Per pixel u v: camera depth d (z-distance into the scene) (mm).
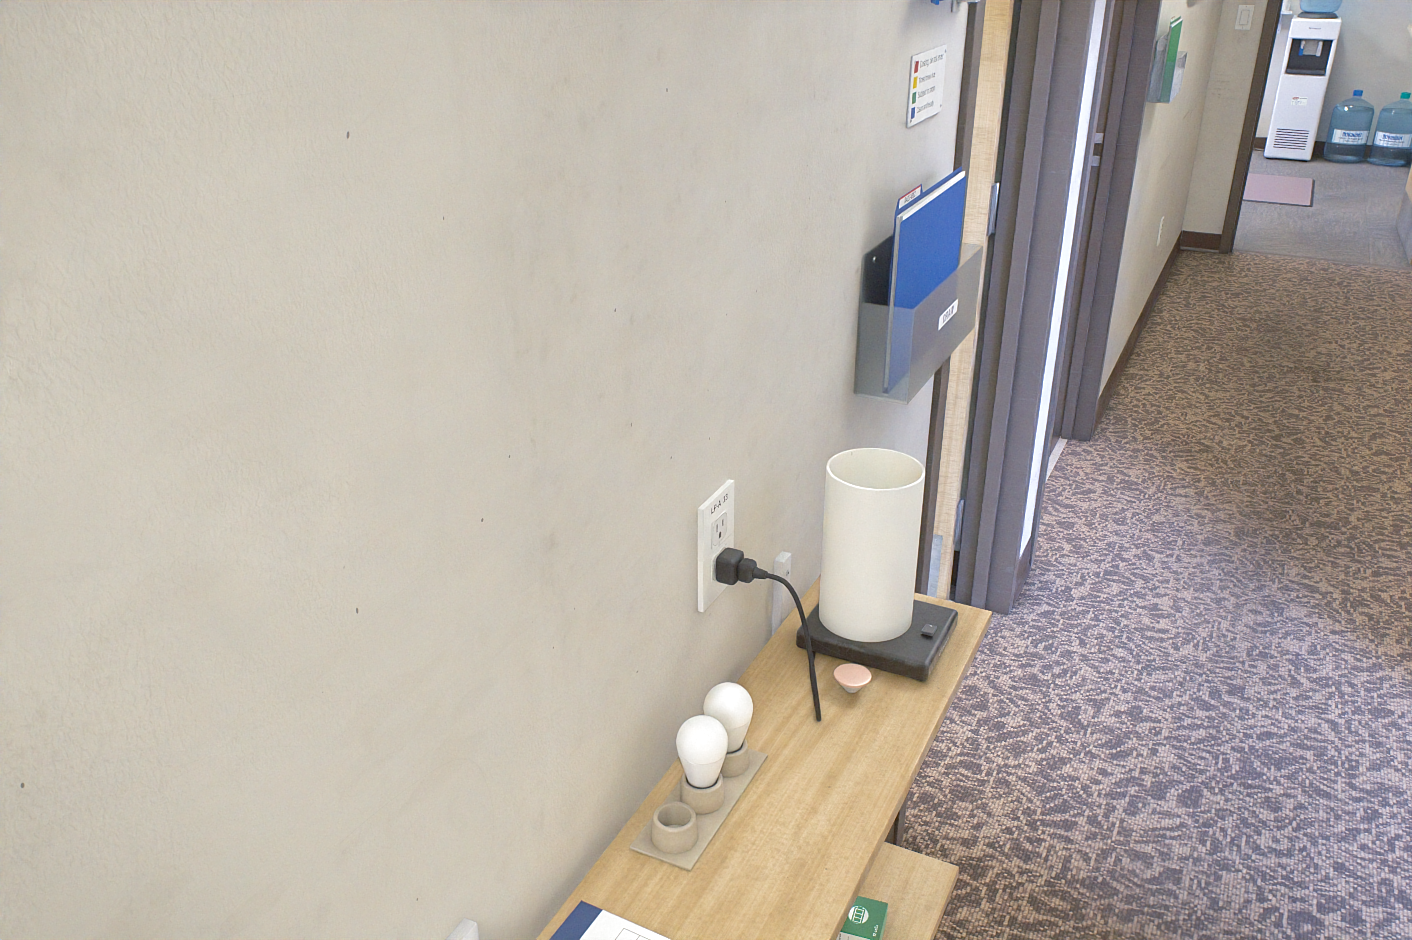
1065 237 2745
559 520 865
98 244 480
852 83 1246
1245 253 6184
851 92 1249
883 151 1386
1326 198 7342
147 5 479
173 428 532
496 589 805
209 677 582
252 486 583
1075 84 2457
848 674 1219
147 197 497
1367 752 2543
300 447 608
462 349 717
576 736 959
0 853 494
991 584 3017
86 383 488
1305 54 8195
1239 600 3099
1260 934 2093
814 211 1218
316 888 691
